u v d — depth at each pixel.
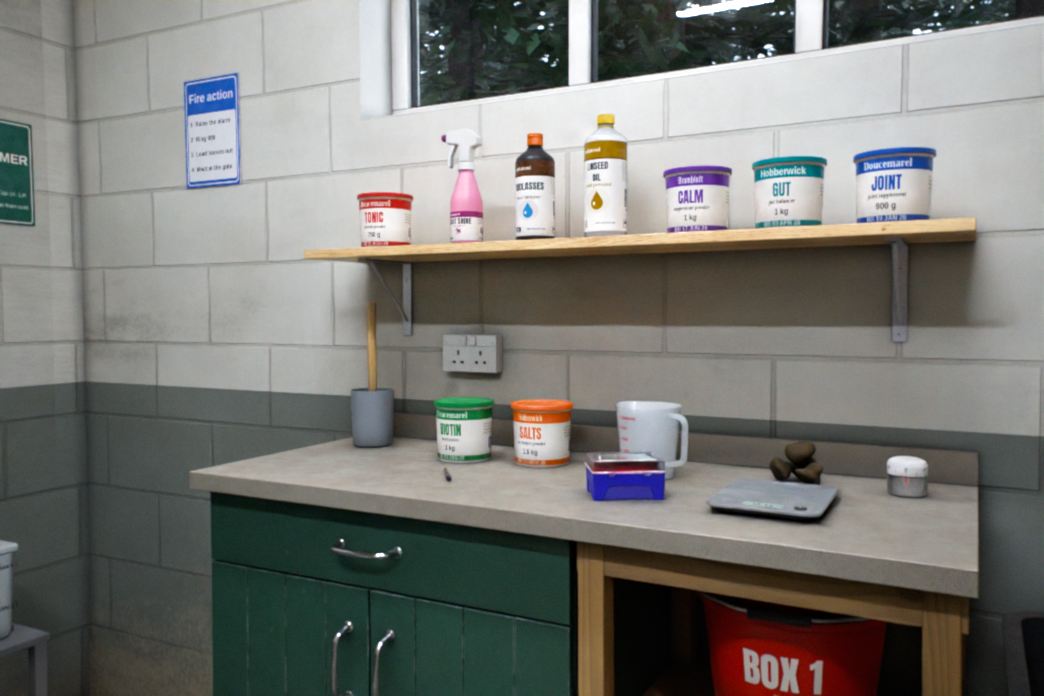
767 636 1.290
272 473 1.658
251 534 1.668
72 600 2.679
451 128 2.024
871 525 1.250
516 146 1.944
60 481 2.634
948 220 1.324
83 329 2.690
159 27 2.474
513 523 1.343
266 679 1.663
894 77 1.571
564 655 1.355
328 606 1.582
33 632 2.207
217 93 2.373
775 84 1.669
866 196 1.443
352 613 1.556
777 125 1.670
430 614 1.474
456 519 1.393
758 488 1.419
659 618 1.733
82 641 2.712
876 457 1.595
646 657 1.666
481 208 1.860
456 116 2.016
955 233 1.360
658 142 1.785
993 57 1.497
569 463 1.748
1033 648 1.456
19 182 2.506
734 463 1.721
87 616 2.725
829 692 1.283
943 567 1.058
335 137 2.190
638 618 1.623
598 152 1.675
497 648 1.413
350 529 1.551
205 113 2.398
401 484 1.546
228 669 1.711
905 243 1.511
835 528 1.233
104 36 2.586
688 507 1.361
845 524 1.256
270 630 1.654
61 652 2.652
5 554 2.153
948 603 1.091
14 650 2.128
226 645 1.712
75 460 2.676
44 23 2.572
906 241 1.517
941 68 1.535
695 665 1.750
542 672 1.375
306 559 1.604
